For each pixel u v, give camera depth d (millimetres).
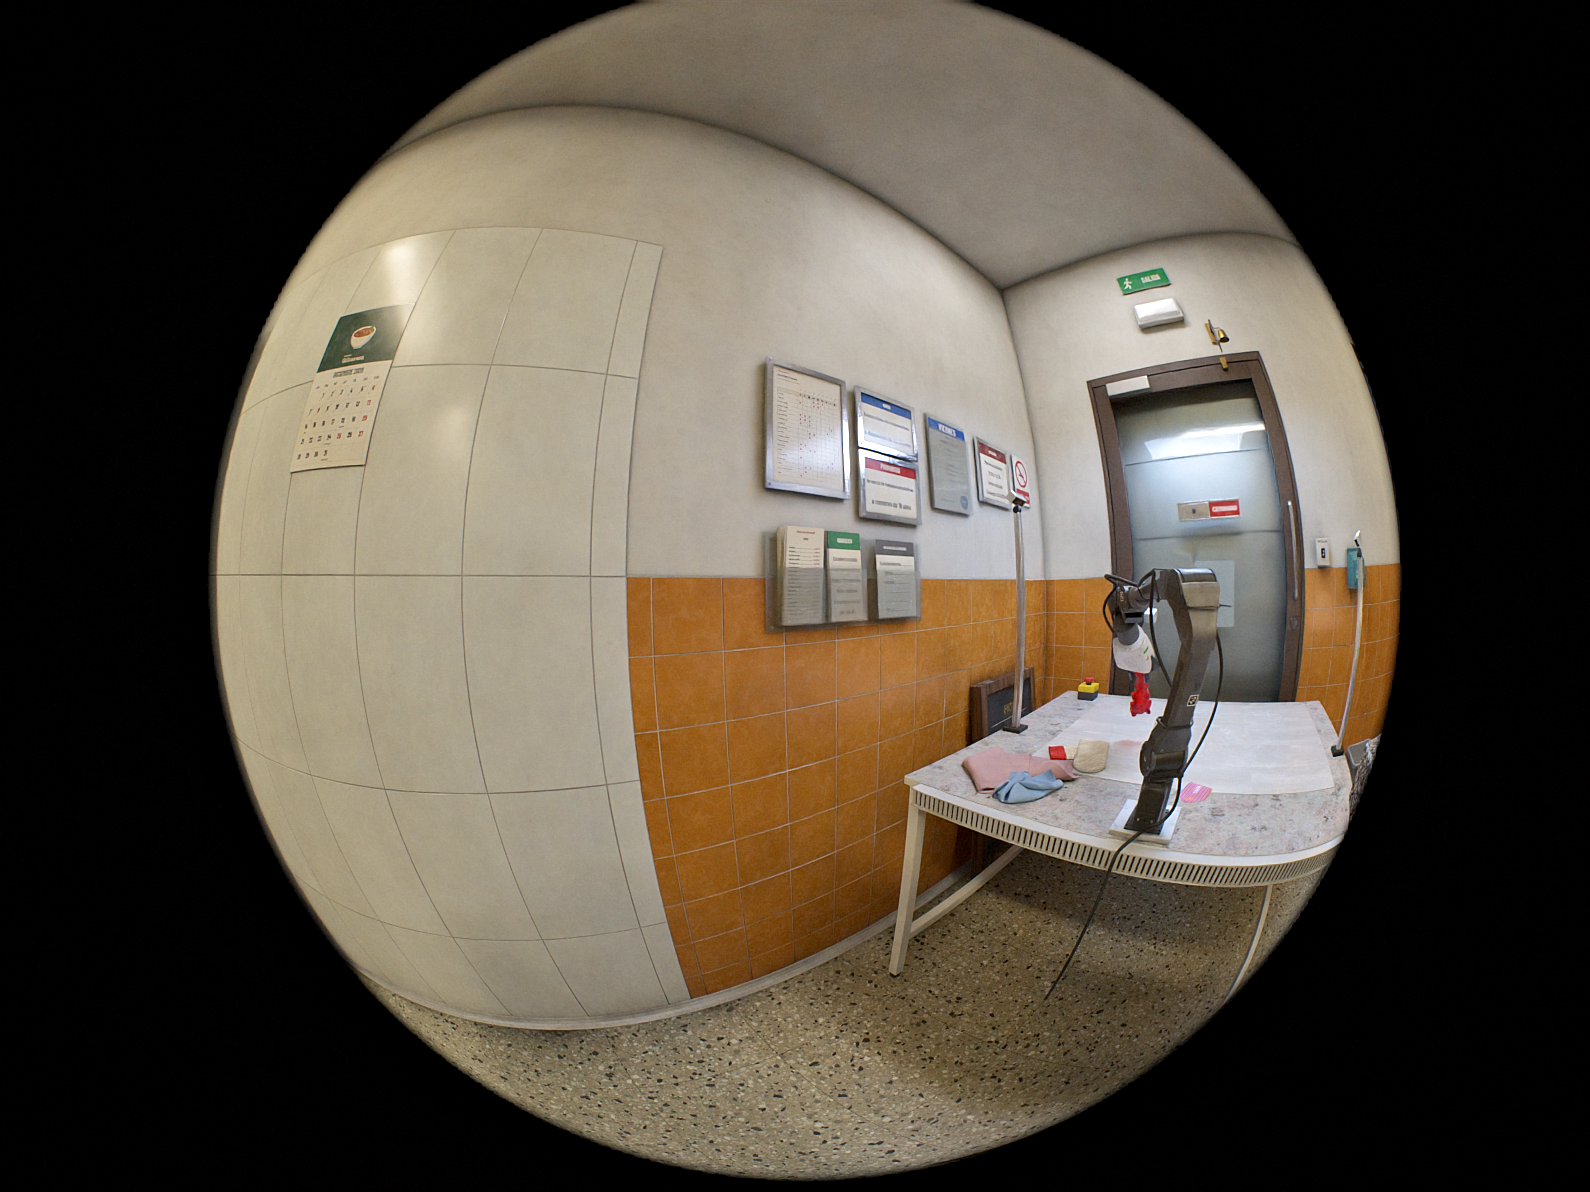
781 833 930
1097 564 1567
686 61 445
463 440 566
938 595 1281
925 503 1271
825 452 1030
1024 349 1781
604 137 622
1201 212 551
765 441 932
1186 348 1060
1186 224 717
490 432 598
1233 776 473
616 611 744
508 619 624
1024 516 1684
